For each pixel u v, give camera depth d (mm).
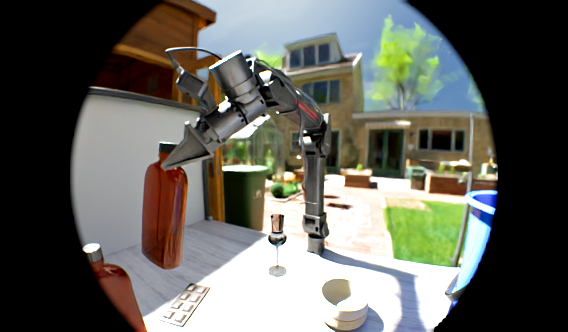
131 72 2613
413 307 369
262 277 502
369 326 335
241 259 590
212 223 889
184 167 817
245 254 620
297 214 3414
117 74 2899
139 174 644
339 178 8289
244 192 2097
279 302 411
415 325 317
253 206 2200
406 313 355
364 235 2529
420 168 5437
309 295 434
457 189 4737
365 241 2350
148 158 671
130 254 569
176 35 1709
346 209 3728
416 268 517
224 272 519
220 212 1729
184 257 584
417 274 488
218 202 1697
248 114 323
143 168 656
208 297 417
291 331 333
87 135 476
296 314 376
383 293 427
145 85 2421
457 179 4715
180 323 330
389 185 6539
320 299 356
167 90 2181
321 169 571
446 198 4505
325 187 6106
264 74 353
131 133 607
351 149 9146
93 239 501
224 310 381
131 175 618
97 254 213
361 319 323
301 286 467
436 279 454
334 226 2861
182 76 272
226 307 390
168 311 352
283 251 643
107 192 547
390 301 398
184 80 275
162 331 305
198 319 350
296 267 551
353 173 6642
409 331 305
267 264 565
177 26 1696
